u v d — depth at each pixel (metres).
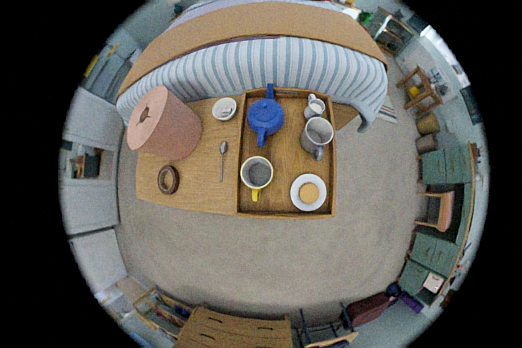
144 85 0.285
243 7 0.268
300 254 0.836
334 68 0.302
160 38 0.272
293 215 0.383
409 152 0.865
